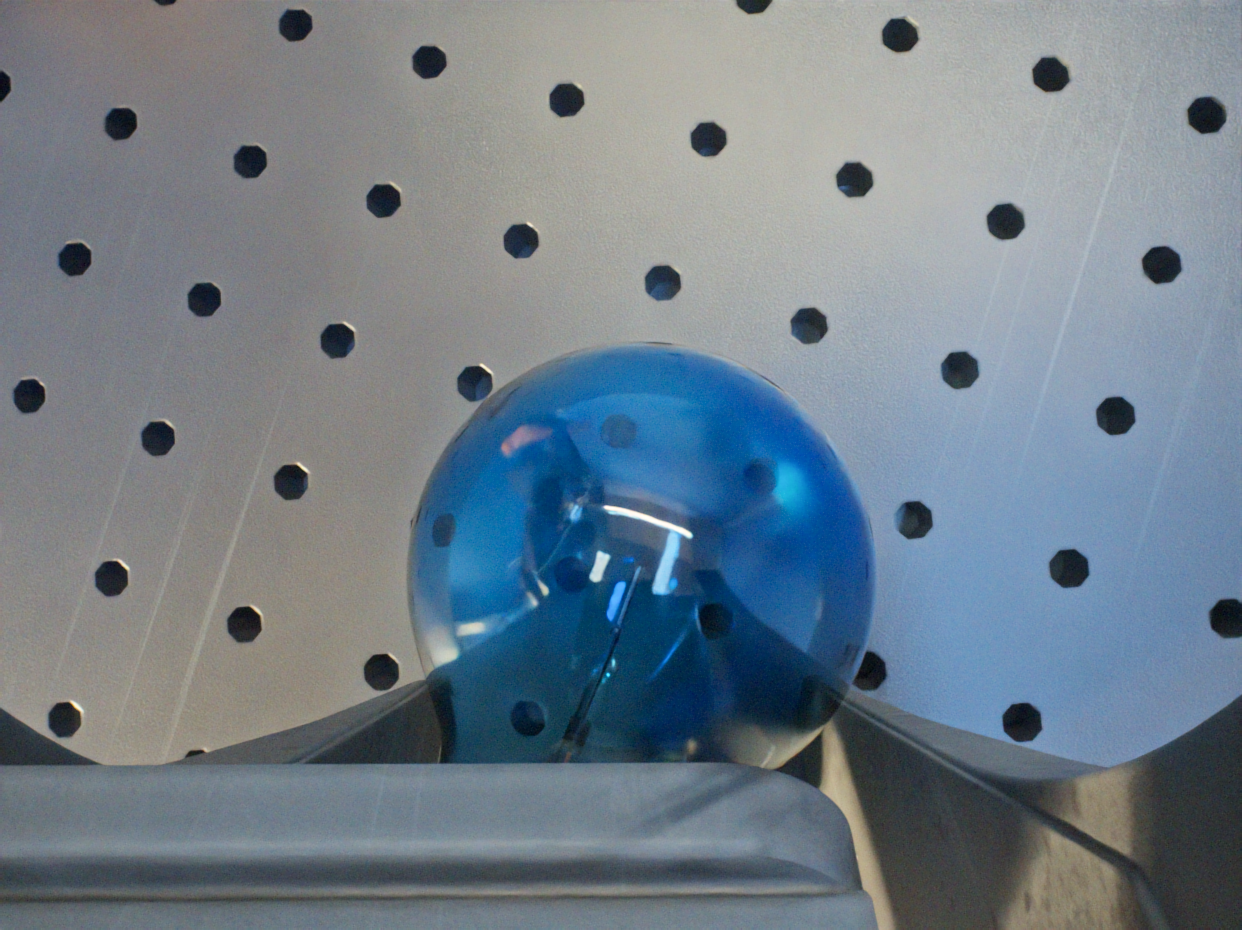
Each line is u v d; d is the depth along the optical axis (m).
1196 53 0.158
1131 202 0.158
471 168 0.168
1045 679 0.155
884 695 0.157
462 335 0.166
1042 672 0.155
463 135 0.168
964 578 0.157
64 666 0.169
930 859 0.095
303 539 0.167
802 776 0.157
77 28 0.176
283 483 0.171
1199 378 0.155
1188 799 0.055
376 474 0.166
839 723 0.127
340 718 0.112
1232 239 0.156
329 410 0.168
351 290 0.168
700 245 0.164
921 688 0.156
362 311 0.168
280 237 0.170
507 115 0.168
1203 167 0.157
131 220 0.173
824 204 0.162
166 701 0.167
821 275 0.161
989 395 0.158
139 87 0.174
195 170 0.172
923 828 0.096
